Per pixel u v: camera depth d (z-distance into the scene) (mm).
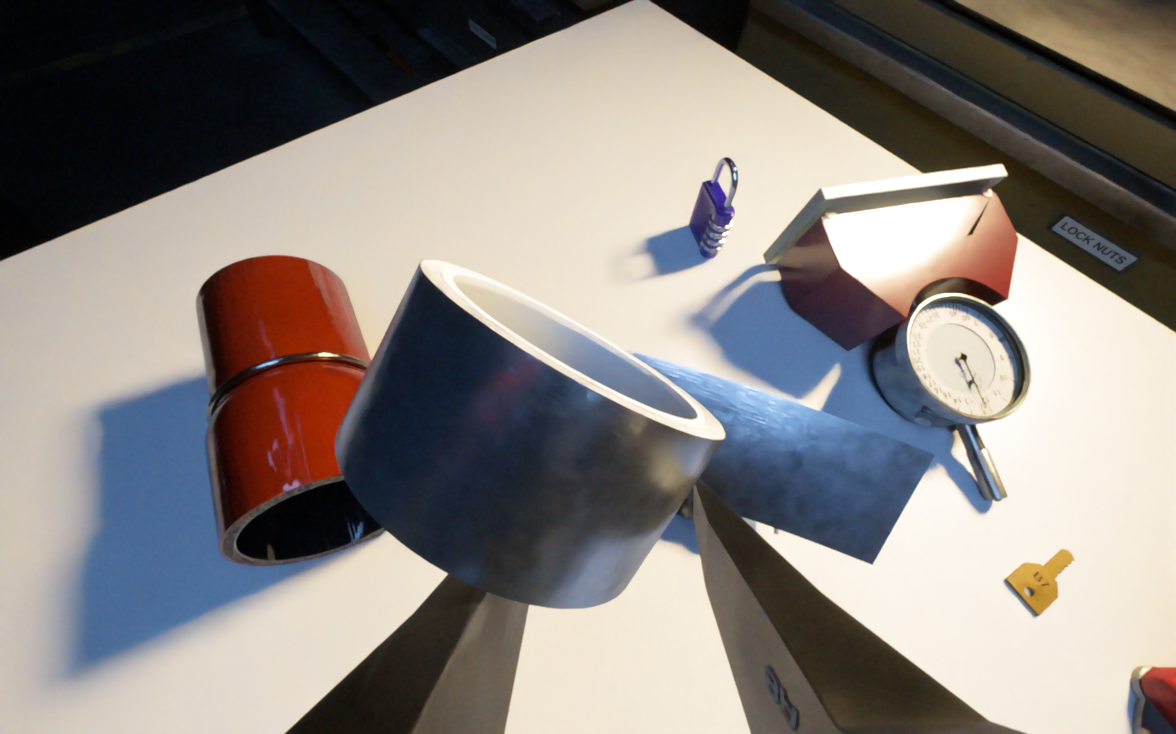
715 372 374
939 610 307
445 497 76
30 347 341
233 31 2029
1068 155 528
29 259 374
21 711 250
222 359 261
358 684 67
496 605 86
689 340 386
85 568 282
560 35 568
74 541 288
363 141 462
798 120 528
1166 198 507
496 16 913
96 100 1779
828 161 500
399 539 79
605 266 414
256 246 396
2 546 284
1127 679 297
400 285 389
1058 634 306
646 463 79
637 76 543
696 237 432
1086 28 537
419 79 1689
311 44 1750
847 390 376
